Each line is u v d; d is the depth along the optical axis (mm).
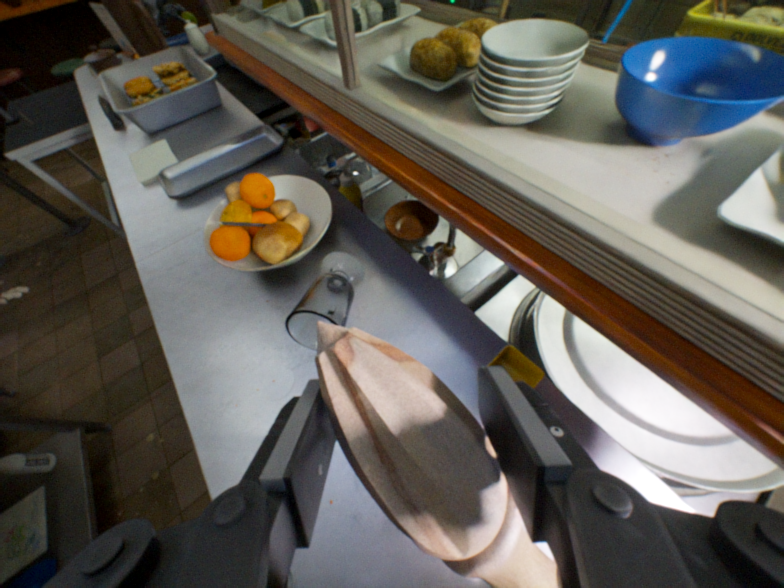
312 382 86
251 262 476
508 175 247
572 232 220
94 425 1227
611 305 217
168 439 1253
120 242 1977
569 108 306
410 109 323
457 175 287
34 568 880
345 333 77
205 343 430
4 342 1612
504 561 70
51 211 1953
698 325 185
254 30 528
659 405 489
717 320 175
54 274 1867
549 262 242
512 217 259
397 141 335
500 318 723
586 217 214
